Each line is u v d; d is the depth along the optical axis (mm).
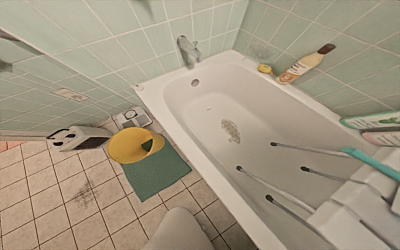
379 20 235
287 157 634
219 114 756
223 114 756
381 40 248
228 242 542
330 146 474
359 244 182
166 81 492
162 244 342
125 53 343
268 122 681
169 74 509
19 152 739
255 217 291
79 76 473
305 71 374
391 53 250
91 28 256
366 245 182
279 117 589
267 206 534
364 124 344
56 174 680
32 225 579
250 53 524
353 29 266
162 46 383
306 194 554
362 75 305
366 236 186
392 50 247
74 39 258
